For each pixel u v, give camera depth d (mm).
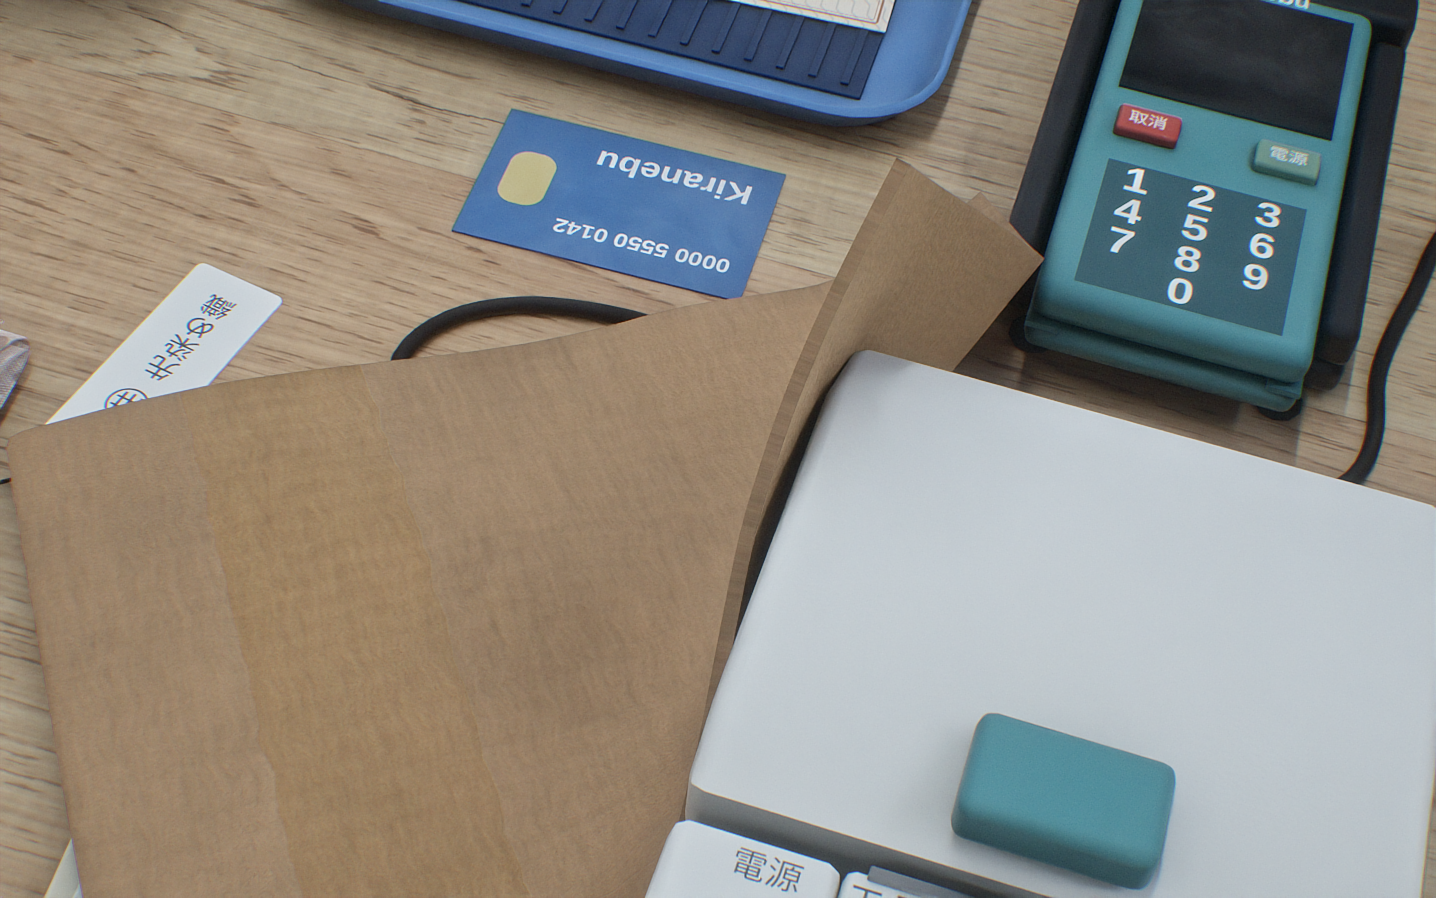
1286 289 590
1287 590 424
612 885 471
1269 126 631
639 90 677
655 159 657
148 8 684
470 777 502
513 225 636
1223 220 605
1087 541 428
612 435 578
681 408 589
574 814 497
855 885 386
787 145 667
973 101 685
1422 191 674
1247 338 579
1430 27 724
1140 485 438
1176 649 414
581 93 674
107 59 668
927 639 411
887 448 439
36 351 594
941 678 406
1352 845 390
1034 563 424
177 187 637
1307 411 614
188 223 628
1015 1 717
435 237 632
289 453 555
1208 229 602
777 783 395
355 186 642
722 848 389
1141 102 633
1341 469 602
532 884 484
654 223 641
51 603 525
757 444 581
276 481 547
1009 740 387
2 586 546
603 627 529
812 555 421
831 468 435
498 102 669
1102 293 585
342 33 683
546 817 497
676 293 625
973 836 384
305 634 520
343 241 628
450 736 507
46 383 588
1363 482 600
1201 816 391
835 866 401
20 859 500
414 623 523
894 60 690
